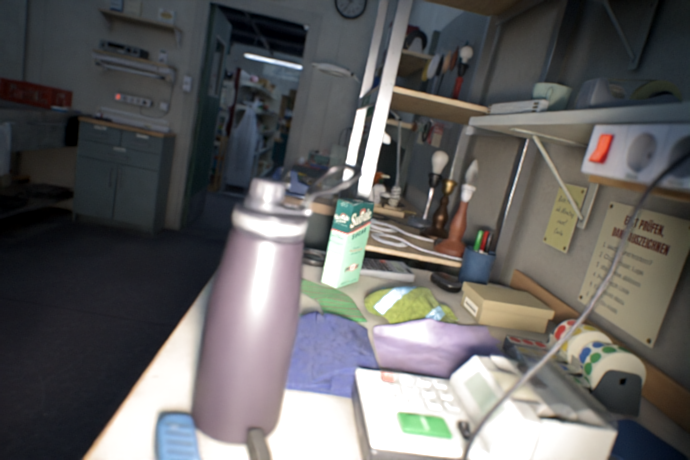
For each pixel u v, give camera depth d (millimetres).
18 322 2181
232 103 6648
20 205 3280
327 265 903
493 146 1541
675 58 806
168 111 4021
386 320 793
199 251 3786
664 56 833
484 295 888
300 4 3883
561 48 1143
